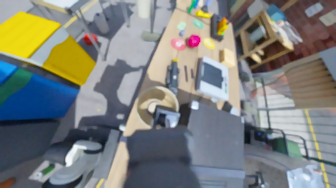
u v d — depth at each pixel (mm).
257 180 502
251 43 1892
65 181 297
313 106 855
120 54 1247
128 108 1060
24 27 487
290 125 1804
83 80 970
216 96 486
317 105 829
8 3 1027
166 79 466
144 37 1365
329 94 772
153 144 117
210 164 264
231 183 260
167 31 605
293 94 1048
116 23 1403
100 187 748
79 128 735
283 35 1264
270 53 1675
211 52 656
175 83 435
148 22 1591
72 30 1166
